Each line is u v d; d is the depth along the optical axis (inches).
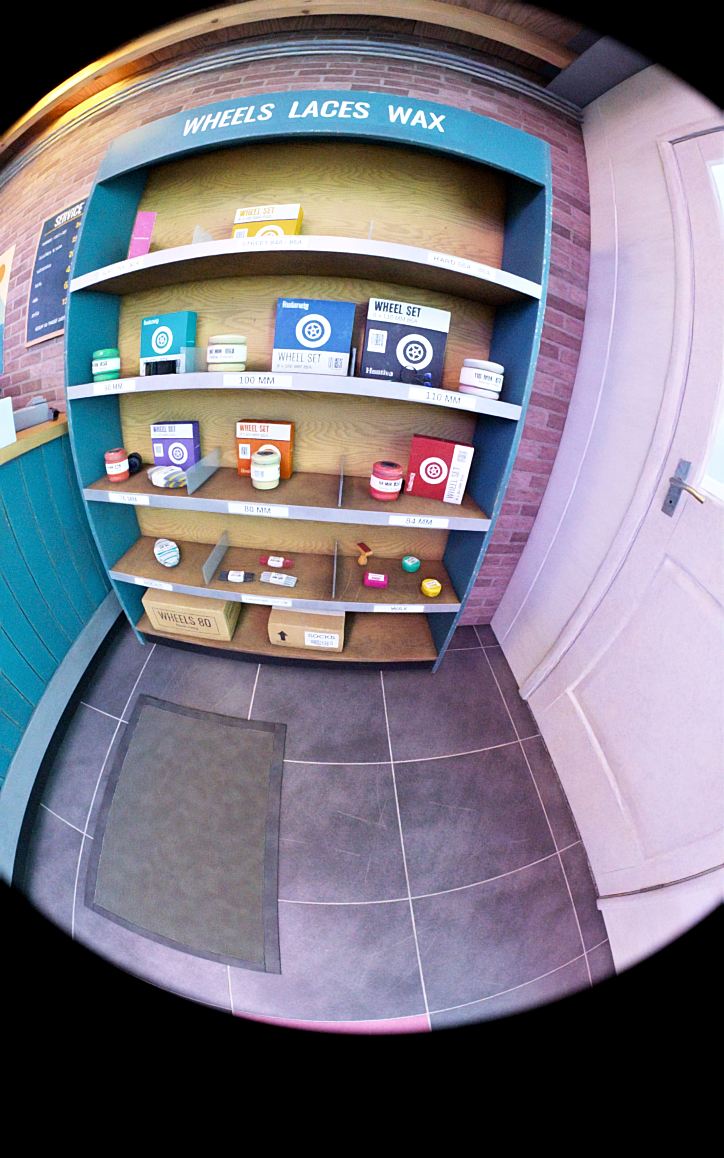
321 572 40.08
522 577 47.34
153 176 15.61
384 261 21.62
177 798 19.11
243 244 17.56
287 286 27.63
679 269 13.15
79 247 13.01
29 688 14.88
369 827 21.61
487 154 13.79
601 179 16.82
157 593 36.38
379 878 15.29
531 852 16.29
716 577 14.25
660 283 16.74
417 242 26.12
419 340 29.36
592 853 12.58
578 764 23.68
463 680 43.42
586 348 31.98
